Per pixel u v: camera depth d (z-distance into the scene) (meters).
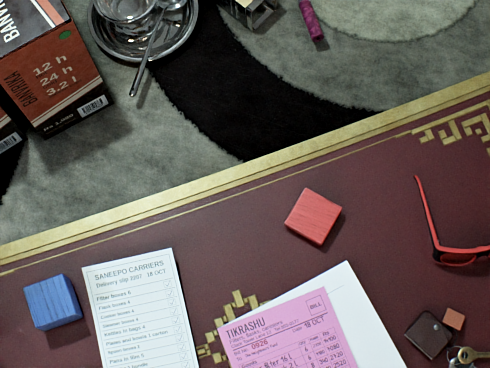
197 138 1.878
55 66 1.661
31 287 1.129
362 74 1.888
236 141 1.863
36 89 1.701
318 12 1.969
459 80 1.847
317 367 1.073
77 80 1.756
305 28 1.956
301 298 1.117
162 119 1.909
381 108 1.847
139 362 1.110
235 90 1.915
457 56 1.872
